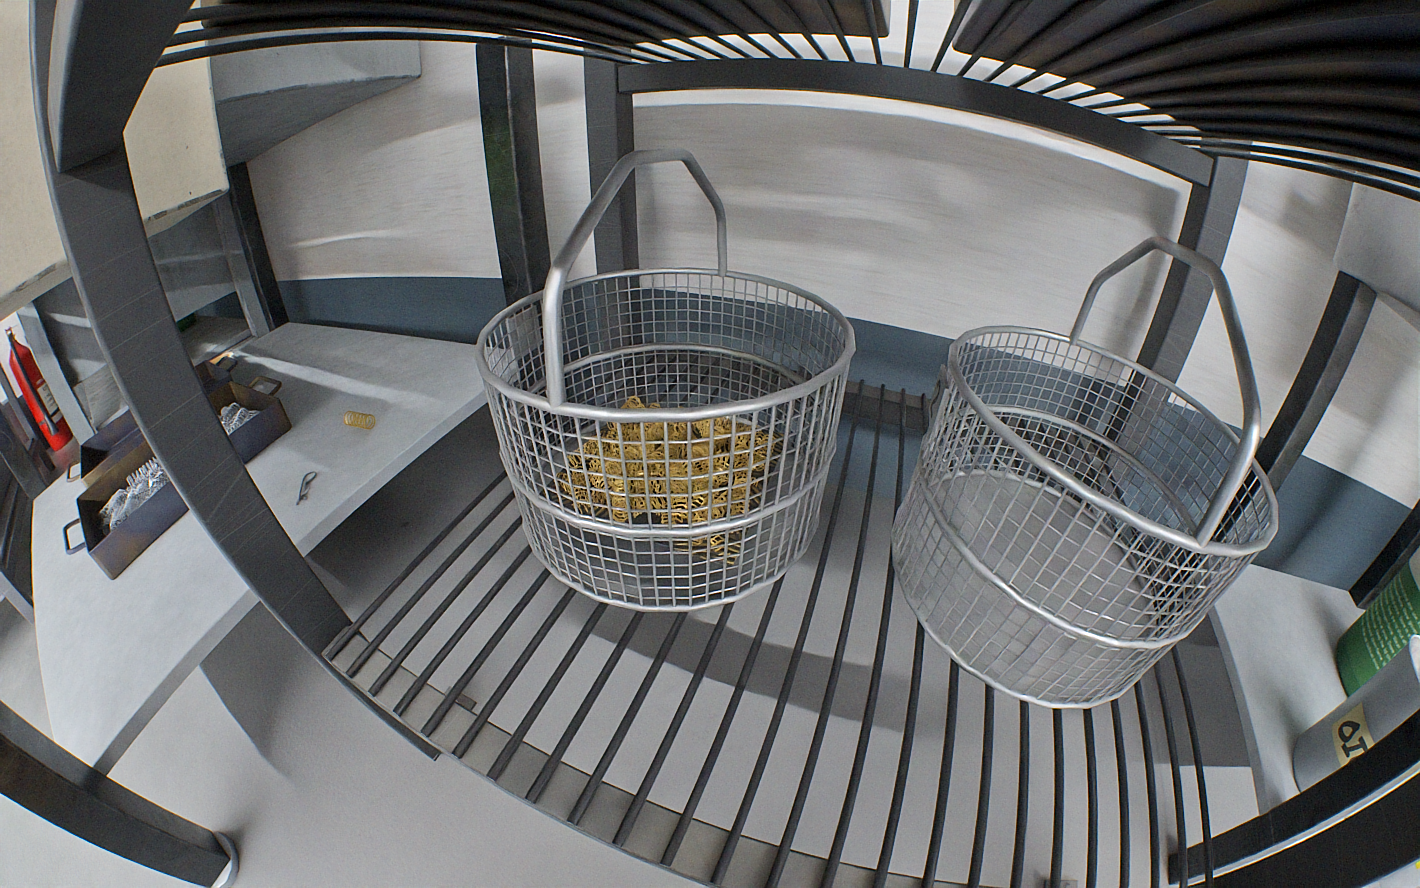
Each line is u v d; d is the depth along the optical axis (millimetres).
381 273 828
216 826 253
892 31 349
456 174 635
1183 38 83
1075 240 396
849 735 415
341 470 464
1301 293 262
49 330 415
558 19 222
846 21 221
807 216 511
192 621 280
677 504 329
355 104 545
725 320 633
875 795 362
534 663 481
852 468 692
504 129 445
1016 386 522
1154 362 348
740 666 485
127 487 395
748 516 250
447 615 524
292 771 333
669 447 365
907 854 311
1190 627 166
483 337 270
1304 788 131
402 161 651
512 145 455
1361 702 109
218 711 360
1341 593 272
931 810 342
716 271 375
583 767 391
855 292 544
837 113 427
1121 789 166
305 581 238
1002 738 389
